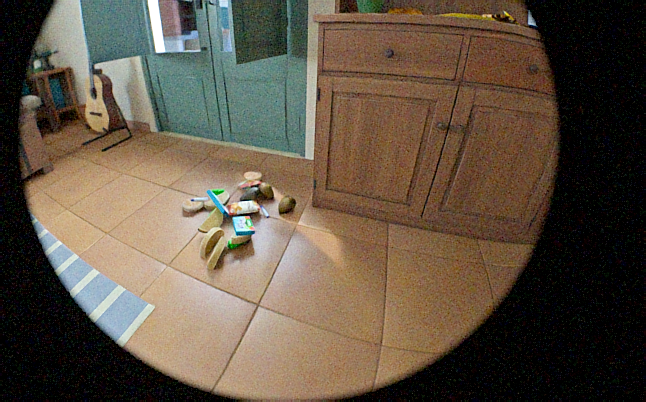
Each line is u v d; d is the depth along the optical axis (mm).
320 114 944
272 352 600
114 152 1723
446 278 786
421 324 646
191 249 940
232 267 868
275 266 874
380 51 794
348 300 744
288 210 1122
